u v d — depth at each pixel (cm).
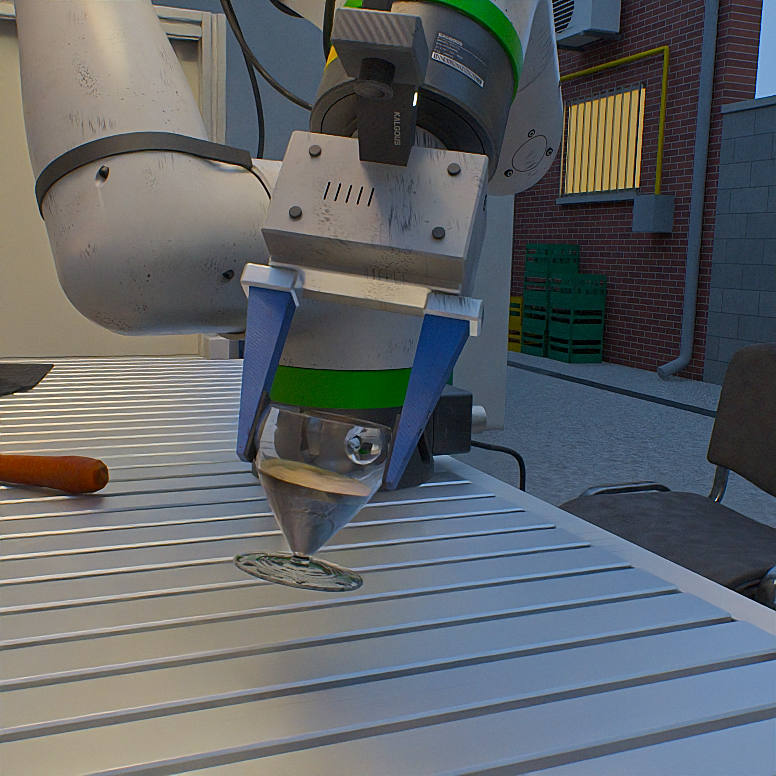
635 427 536.5
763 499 381.7
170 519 64.0
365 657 43.1
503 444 478.0
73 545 57.9
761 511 363.2
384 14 37.8
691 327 747.1
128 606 48.4
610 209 855.8
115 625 45.9
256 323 43.5
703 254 741.5
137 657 42.5
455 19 45.2
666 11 775.0
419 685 40.5
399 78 40.5
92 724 37.1
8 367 135.7
